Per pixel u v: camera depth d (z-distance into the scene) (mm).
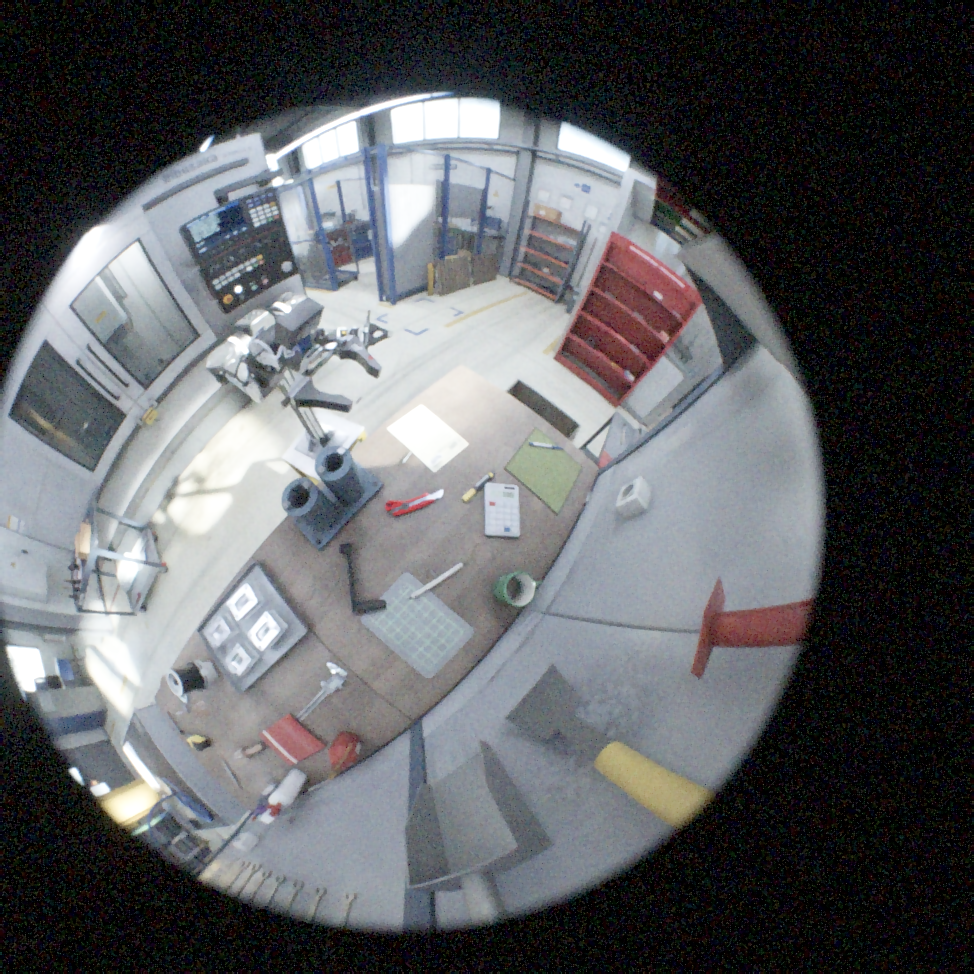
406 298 2452
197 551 1513
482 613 552
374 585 582
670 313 632
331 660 526
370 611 561
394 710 481
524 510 625
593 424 1752
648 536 268
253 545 1518
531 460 668
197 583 1434
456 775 185
